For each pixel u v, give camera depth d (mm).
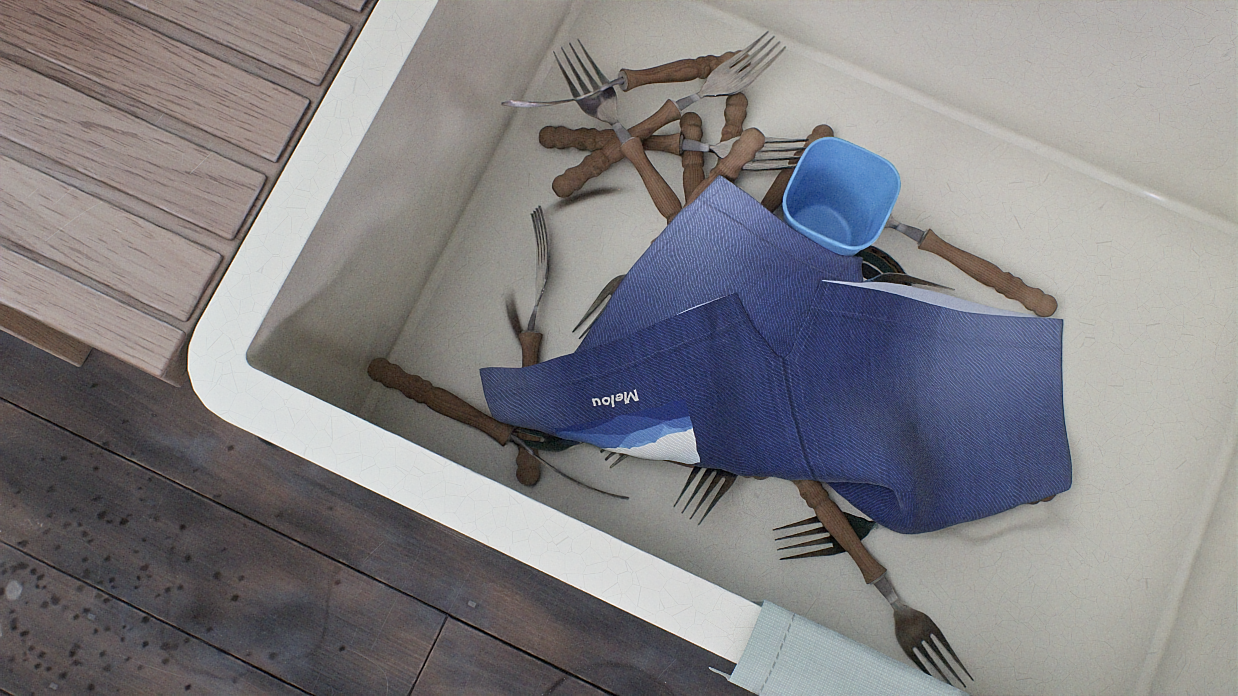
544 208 838
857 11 795
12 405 1487
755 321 783
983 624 773
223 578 1438
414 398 768
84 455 1472
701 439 753
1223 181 790
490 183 842
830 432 751
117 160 599
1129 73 729
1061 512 789
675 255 769
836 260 756
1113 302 822
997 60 777
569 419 750
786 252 758
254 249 590
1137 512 789
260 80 609
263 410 572
